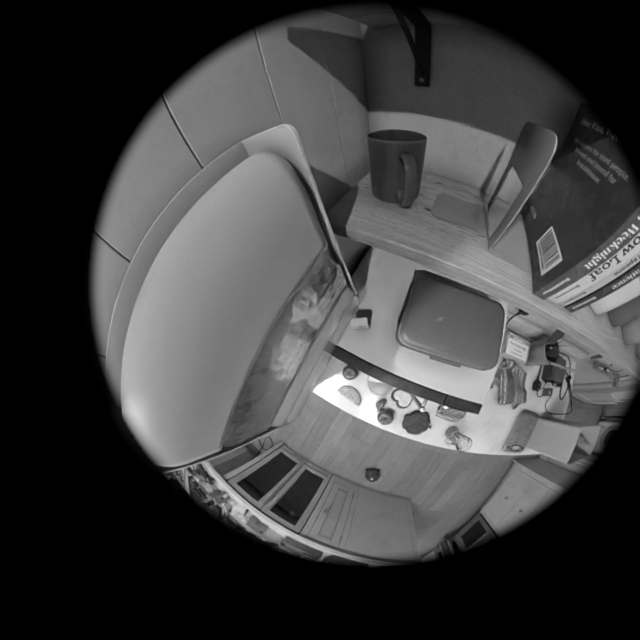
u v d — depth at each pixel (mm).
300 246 130
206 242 58
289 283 136
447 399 289
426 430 431
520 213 217
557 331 345
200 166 61
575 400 717
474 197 233
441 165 247
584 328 111
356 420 1150
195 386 54
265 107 74
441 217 207
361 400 514
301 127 125
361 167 281
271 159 77
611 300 74
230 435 85
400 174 178
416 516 476
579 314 123
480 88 86
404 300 401
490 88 78
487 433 386
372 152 164
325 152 183
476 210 214
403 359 340
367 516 383
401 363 336
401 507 522
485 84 76
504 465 654
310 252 148
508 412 410
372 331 373
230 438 84
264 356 132
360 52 78
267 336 129
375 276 435
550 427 241
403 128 210
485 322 275
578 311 125
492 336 261
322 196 229
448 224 202
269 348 136
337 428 1112
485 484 576
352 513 394
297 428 1095
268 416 152
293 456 878
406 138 180
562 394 356
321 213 139
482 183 233
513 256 173
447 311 292
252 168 71
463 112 137
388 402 506
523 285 155
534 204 171
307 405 1216
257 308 107
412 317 293
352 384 544
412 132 166
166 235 56
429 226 201
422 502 600
